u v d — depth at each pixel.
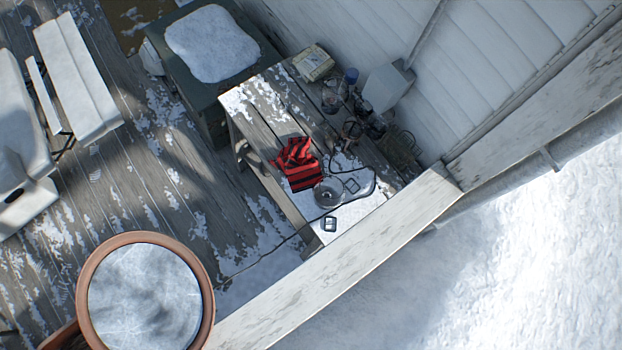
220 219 2.036
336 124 1.402
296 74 1.444
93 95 1.728
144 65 2.147
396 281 1.663
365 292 1.676
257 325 1.050
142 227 1.974
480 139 1.016
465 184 1.198
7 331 1.617
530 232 1.697
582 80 0.621
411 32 1.040
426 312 1.498
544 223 1.800
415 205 1.200
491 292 1.565
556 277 1.784
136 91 2.189
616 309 1.793
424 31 0.944
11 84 1.654
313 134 1.382
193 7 1.718
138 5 2.363
